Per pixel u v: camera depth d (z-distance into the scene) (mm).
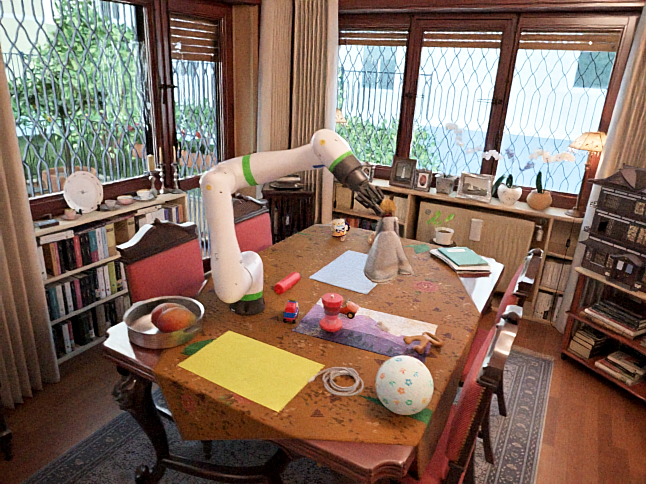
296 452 1499
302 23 3797
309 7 3710
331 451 1309
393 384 1387
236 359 1690
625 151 2986
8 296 2343
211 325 1904
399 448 1331
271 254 2655
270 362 1684
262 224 2881
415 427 1408
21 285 2388
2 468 2131
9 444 2151
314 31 3768
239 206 2745
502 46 3482
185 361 1665
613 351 3129
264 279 2339
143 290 2149
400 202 4017
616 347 3178
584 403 2761
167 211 3407
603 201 2792
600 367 2920
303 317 2001
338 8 3736
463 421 1471
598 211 2824
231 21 3813
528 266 2038
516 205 3584
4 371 2380
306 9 3738
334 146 1576
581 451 2400
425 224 3966
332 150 1574
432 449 1629
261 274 1989
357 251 2764
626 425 2600
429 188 3839
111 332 1823
